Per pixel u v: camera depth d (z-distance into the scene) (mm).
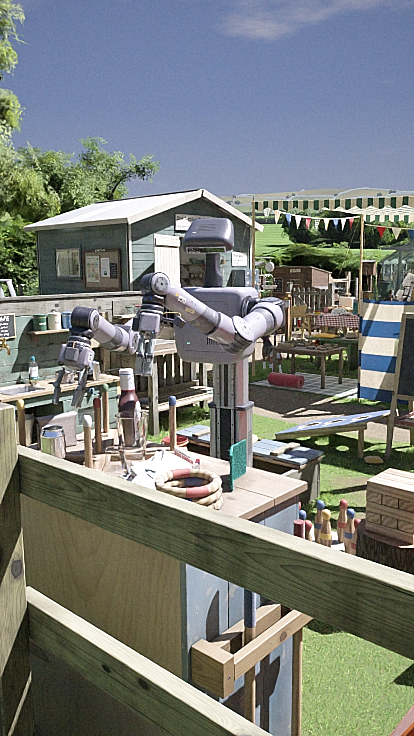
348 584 756
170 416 1712
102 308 5467
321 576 782
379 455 4718
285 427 5602
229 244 2086
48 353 4900
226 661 1209
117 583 1387
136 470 1503
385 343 6304
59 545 1529
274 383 7506
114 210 10324
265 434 5375
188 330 2193
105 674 1138
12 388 4571
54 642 1246
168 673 1065
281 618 1518
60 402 4594
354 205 6786
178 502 972
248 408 2387
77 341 1666
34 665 1693
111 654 1119
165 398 5724
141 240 9589
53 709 1654
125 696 1104
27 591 1336
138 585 1336
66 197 27499
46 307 5031
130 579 1353
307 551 799
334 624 778
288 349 7530
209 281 2179
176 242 9976
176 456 1558
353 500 3833
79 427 4713
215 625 1317
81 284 10322
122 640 1402
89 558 1449
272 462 3764
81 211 11367
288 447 3852
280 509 1464
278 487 1485
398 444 5025
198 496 1306
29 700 1325
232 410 2374
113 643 1151
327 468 4448
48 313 4799
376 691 2107
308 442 5100
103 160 28628
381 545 2490
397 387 4601
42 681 1675
